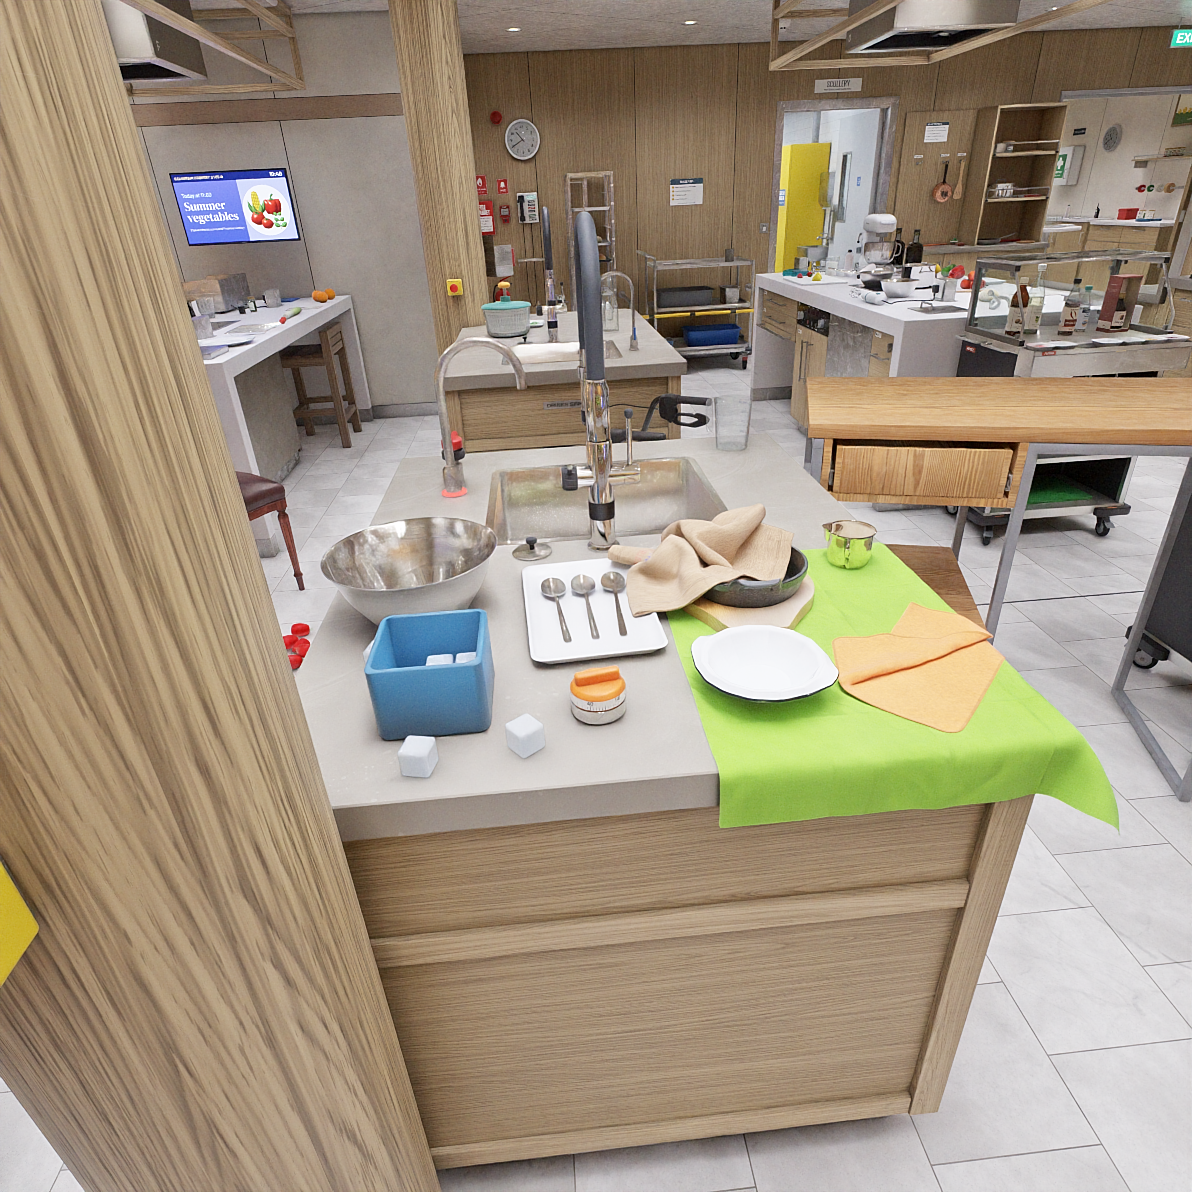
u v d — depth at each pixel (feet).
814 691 2.859
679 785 2.693
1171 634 7.520
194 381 1.599
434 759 2.806
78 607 1.394
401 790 2.664
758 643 3.254
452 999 3.320
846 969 3.459
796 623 3.520
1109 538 11.047
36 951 1.610
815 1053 3.757
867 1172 4.089
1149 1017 4.768
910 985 3.558
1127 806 6.363
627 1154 4.218
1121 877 5.725
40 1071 1.807
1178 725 7.260
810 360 15.100
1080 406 5.673
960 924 3.314
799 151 26.955
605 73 20.807
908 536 11.431
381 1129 2.621
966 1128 4.257
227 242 16.650
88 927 1.624
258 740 1.831
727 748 2.781
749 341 22.407
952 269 15.064
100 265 1.323
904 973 3.510
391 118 16.377
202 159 16.435
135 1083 1.861
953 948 3.394
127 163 1.398
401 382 19.010
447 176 11.689
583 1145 3.916
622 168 21.923
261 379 14.248
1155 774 6.685
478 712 2.879
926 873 3.194
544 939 3.136
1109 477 11.073
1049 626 8.963
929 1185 4.023
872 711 2.936
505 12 16.150
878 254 16.522
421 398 19.239
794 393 16.218
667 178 22.143
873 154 22.718
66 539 1.349
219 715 1.699
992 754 2.725
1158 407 5.552
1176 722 7.301
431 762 2.791
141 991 1.750
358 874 2.916
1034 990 4.961
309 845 2.082
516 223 22.362
